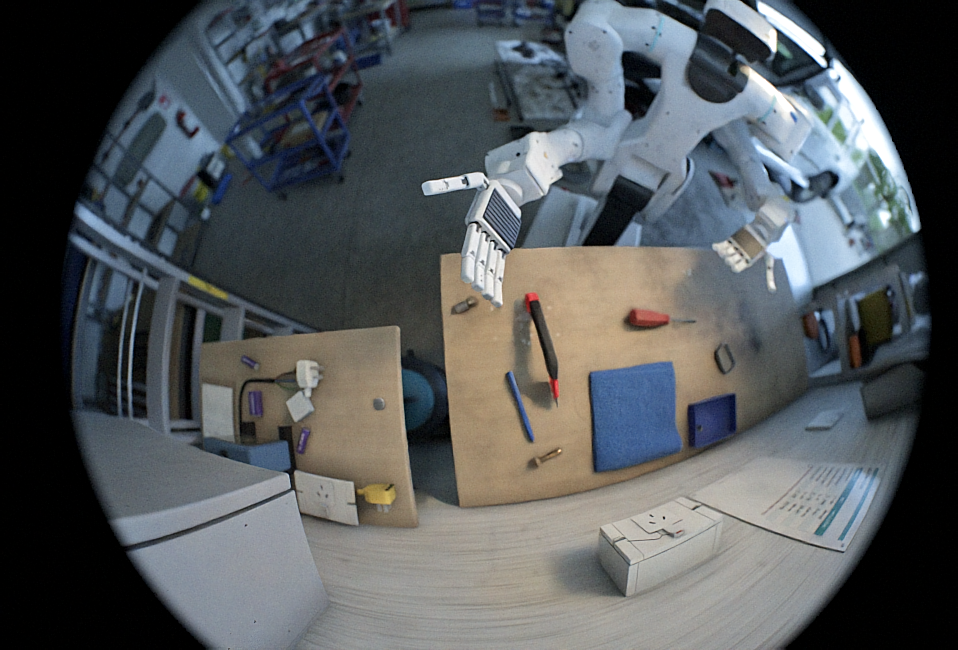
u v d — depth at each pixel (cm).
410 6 294.7
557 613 14.8
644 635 8.9
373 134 178.7
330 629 10.0
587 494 42.7
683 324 52.9
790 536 9.8
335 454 36.9
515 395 47.5
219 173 168.0
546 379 49.2
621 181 62.7
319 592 13.4
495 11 249.1
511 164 36.3
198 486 8.6
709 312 53.9
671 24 18.8
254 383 38.6
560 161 47.1
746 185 44.3
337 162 148.8
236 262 148.2
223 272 145.9
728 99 24.2
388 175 166.7
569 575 20.6
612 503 36.6
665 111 35.9
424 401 89.5
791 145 23.1
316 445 36.9
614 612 13.0
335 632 9.8
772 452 29.9
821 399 37.1
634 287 54.4
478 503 43.2
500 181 36.8
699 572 13.8
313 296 143.9
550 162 39.7
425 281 148.2
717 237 167.1
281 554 11.9
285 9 144.1
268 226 155.9
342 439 37.6
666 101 33.6
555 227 116.5
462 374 48.9
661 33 20.8
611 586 17.0
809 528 8.4
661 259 56.5
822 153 99.7
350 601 15.1
